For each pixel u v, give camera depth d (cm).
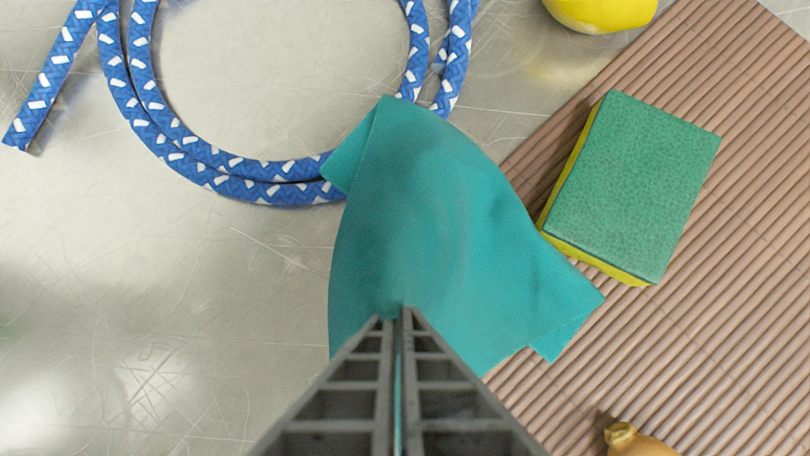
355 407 9.4
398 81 26.1
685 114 24.9
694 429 22.0
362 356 10.8
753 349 22.6
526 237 22.2
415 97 25.1
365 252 16.7
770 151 24.3
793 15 25.9
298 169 24.2
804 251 23.3
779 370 22.4
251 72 26.6
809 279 23.1
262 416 23.1
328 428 7.9
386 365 10.3
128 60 26.0
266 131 25.9
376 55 26.5
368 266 15.7
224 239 24.8
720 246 23.5
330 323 18.9
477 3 25.9
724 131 24.6
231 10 27.3
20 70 27.1
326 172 24.0
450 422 8.1
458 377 10.2
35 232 25.3
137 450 23.1
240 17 27.2
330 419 9.4
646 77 25.3
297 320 23.9
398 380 14.2
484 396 9.0
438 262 18.0
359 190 22.4
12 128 25.3
